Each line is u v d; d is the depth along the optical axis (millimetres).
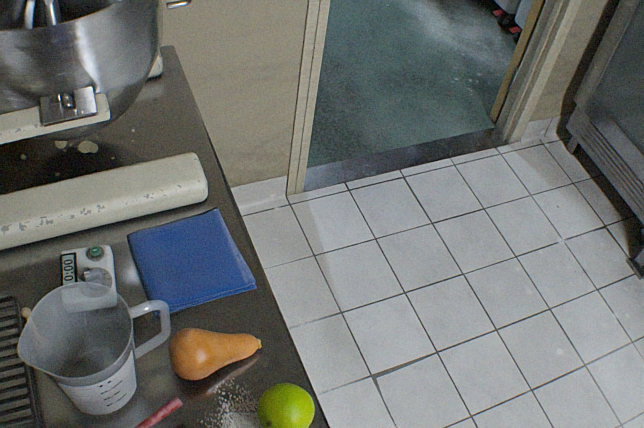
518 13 2819
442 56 2791
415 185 2272
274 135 1933
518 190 2315
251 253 943
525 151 2455
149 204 939
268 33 1623
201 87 1677
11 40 694
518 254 2123
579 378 1841
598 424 1746
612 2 2040
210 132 1818
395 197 2226
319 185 2219
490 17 3059
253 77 1721
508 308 1980
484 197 2273
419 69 2708
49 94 768
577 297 2035
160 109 1116
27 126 738
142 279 884
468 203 2246
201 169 977
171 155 1049
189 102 1134
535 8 2116
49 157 1019
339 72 2632
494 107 2496
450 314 1946
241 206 2122
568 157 2465
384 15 2949
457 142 2436
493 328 1929
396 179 2282
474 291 2011
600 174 2426
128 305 864
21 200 895
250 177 2040
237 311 879
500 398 1779
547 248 2154
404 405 1741
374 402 1738
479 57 2823
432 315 1937
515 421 1736
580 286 2064
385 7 2996
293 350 850
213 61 1626
